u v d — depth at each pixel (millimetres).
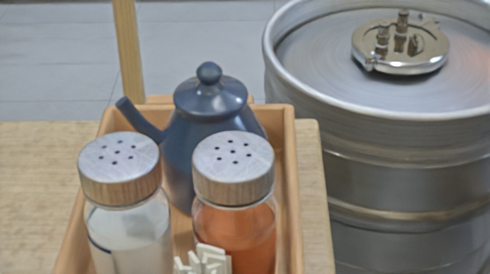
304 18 1119
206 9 2217
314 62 991
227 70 1908
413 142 845
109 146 315
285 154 399
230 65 1929
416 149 852
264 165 300
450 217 920
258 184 297
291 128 402
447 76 943
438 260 983
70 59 1988
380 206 918
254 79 1865
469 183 902
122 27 893
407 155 856
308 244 381
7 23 2187
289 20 1094
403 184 888
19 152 458
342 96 920
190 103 358
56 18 2203
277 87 935
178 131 366
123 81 929
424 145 848
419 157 856
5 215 409
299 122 474
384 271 991
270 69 936
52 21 2187
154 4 2260
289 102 919
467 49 1003
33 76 1919
